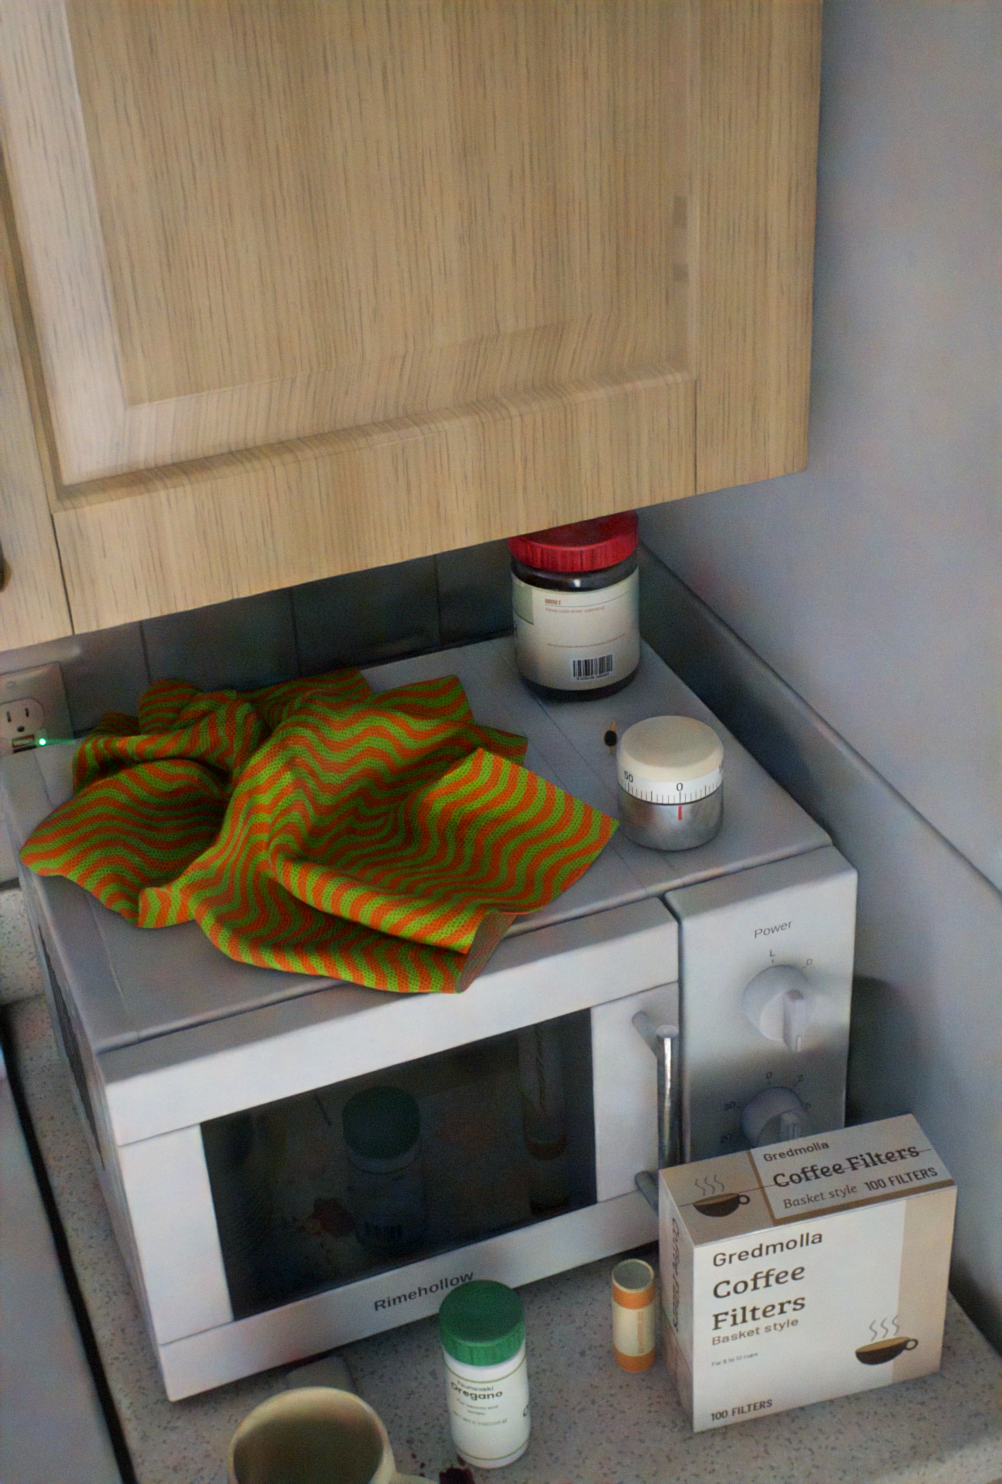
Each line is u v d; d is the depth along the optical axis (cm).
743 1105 123.2
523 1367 112.0
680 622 144.7
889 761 119.7
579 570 127.8
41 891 119.3
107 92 91.7
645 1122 120.8
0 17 89.0
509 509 110.0
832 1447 114.8
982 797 110.5
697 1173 112.5
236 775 120.7
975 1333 121.1
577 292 105.1
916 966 122.8
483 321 104.0
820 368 116.1
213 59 92.6
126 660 142.3
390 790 124.1
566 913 114.8
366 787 121.7
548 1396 118.9
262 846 116.5
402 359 103.5
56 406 98.8
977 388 101.3
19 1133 140.7
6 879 147.6
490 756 118.6
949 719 111.9
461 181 99.8
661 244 106.2
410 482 107.0
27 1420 120.0
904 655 114.9
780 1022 117.5
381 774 122.3
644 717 131.5
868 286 108.9
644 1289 116.3
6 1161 138.3
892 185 104.2
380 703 131.2
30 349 96.4
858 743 123.0
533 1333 122.9
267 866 116.7
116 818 121.0
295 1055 108.4
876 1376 117.5
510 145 99.8
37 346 96.9
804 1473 113.5
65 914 117.1
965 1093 120.8
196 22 91.6
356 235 99.3
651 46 100.5
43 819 125.4
